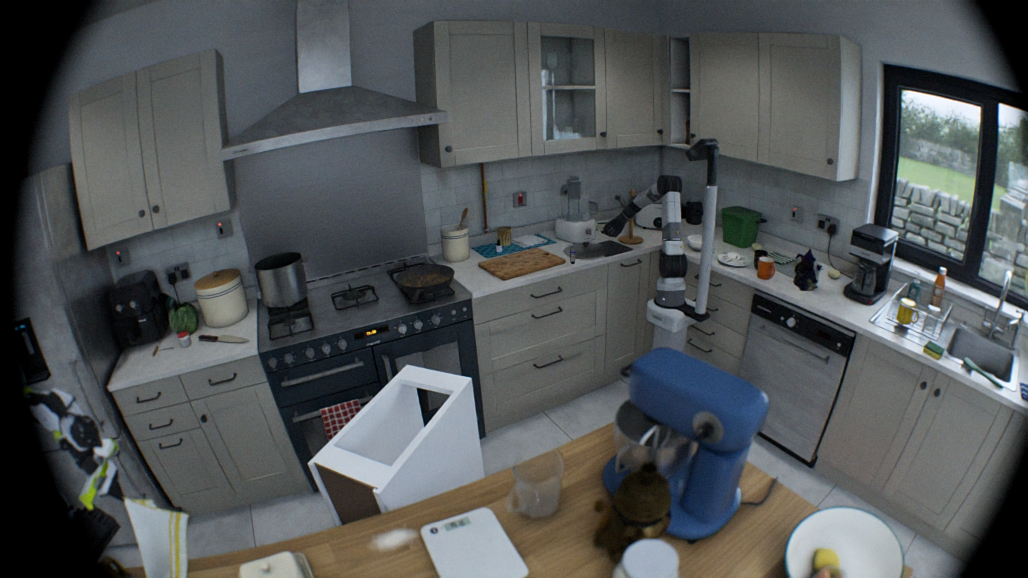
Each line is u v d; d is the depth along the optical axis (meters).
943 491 1.271
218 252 1.998
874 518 0.692
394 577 0.800
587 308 2.583
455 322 2.154
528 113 2.327
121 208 1.413
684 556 0.829
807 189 2.340
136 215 1.467
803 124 1.966
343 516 1.441
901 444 1.498
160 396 1.491
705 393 0.821
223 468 1.729
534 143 2.400
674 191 2.149
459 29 1.995
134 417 1.427
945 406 1.297
